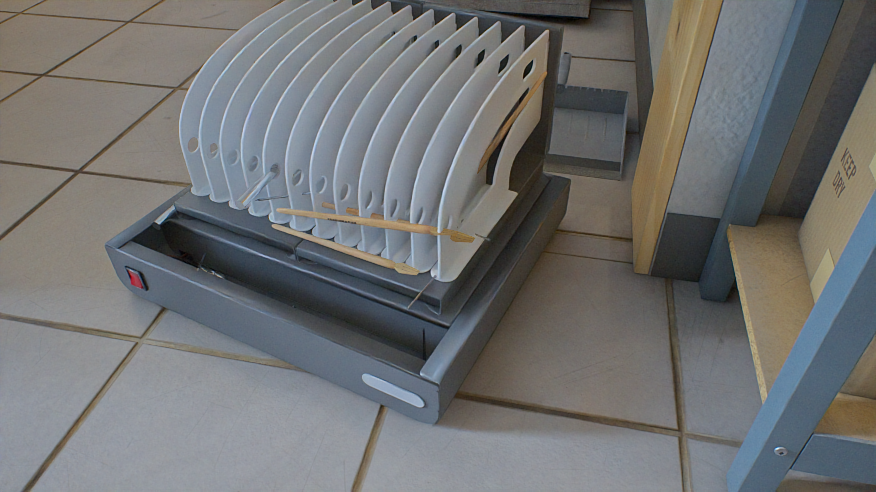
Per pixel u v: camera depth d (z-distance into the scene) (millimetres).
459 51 821
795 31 568
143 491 594
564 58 1198
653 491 590
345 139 651
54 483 601
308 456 621
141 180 1000
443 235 633
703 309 771
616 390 679
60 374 701
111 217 923
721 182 714
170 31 1476
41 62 1347
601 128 1104
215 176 763
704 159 701
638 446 627
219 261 803
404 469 610
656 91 829
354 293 694
